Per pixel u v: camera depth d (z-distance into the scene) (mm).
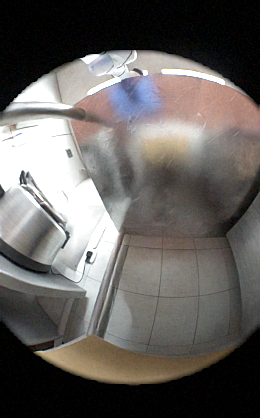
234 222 250
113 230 583
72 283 287
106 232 581
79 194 1265
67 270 396
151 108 92
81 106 84
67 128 993
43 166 871
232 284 167
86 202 977
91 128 141
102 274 376
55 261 444
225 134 72
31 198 160
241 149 70
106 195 324
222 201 211
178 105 71
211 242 371
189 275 296
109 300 276
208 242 378
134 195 299
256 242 99
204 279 256
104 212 740
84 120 120
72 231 639
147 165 210
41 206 207
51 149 896
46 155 849
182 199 263
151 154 184
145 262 396
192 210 284
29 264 124
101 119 122
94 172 253
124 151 190
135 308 242
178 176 210
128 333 153
